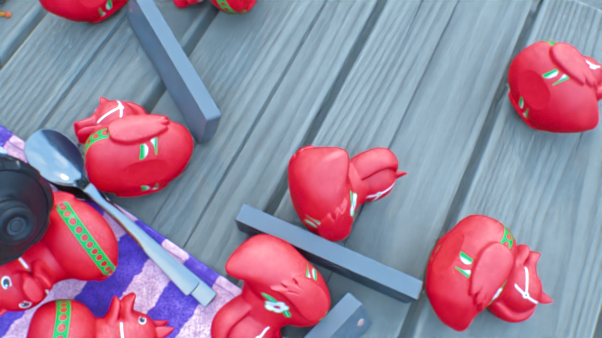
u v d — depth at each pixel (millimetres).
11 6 484
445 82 479
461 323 366
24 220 289
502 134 463
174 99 449
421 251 423
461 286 354
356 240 423
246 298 354
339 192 355
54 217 336
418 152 453
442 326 403
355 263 376
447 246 382
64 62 466
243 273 335
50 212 323
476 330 403
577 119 412
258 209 429
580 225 437
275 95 466
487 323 405
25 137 440
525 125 467
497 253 351
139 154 375
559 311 411
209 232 420
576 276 421
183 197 429
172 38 434
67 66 465
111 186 383
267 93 466
